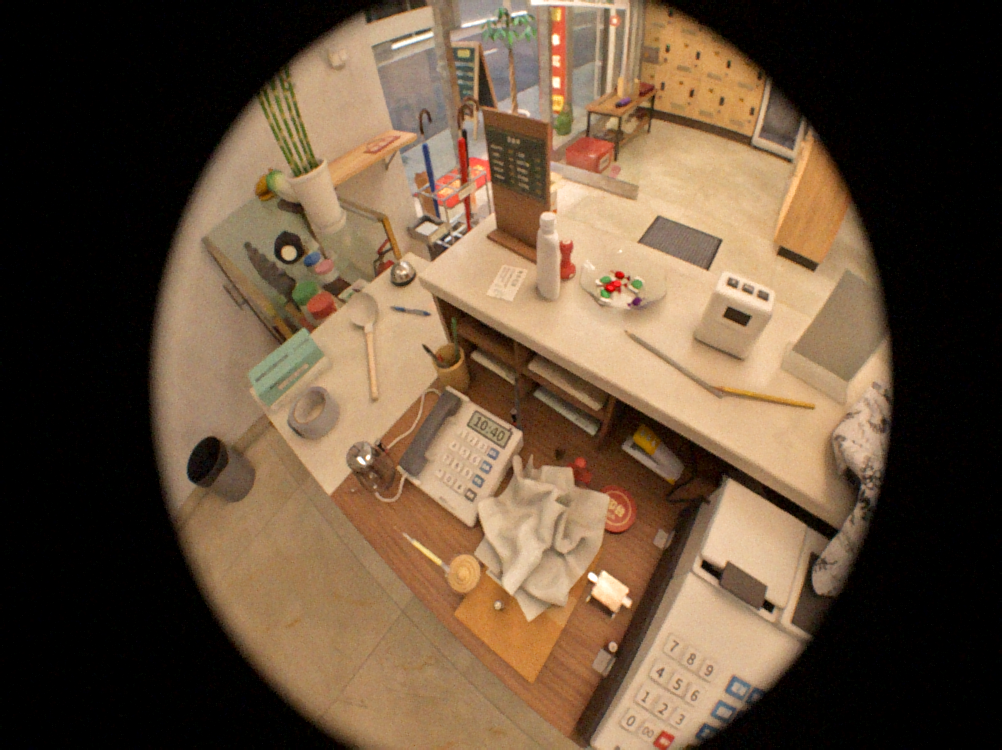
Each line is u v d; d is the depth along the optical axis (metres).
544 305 0.574
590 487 0.649
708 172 2.948
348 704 1.045
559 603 0.499
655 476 0.650
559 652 0.504
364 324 0.936
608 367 0.493
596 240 0.666
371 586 1.283
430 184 1.980
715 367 0.479
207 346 1.312
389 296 1.004
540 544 0.541
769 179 2.873
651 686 0.358
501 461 0.637
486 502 0.605
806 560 0.368
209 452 1.450
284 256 0.871
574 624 0.525
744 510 0.413
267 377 0.767
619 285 0.568
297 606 1.241
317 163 0.849
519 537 0.528
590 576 0.549
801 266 2.152
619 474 0.659
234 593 1.260
